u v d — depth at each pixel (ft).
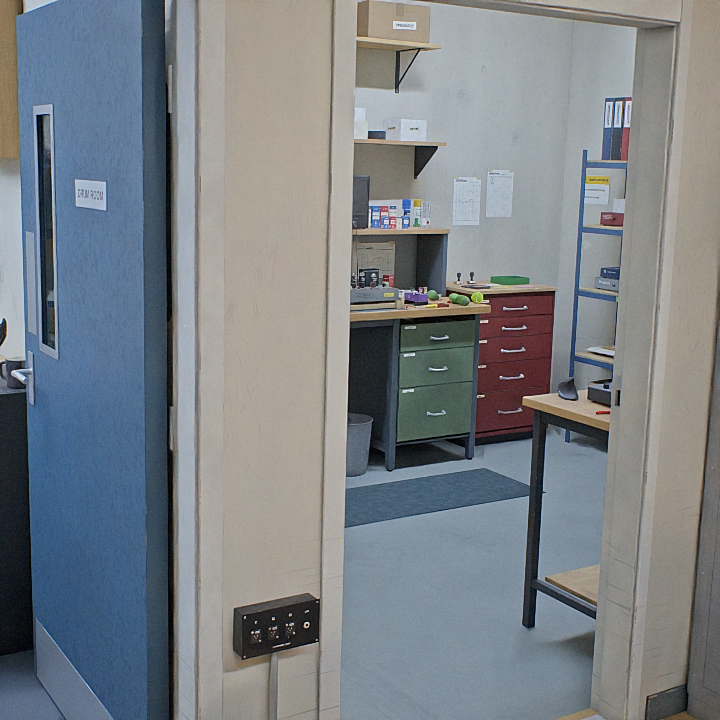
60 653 10.587
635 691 10.712
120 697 9.104
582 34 22.818
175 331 8.045
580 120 23.048
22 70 10.293
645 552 10.455
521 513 17.455
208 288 7.605
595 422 11.717
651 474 10.318
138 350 8.149
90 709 9.857
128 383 8.389
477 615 13.437
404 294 20.597
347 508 17.418
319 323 8.175
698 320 10.373
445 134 21.781
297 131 7.816
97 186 8.659
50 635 10.872
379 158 21.063
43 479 10.682
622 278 10.388
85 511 9.574
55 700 10.869
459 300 19.834
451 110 21.762
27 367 10.898
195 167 7.450
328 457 8.363
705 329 10.446
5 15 12.047
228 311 7.762
